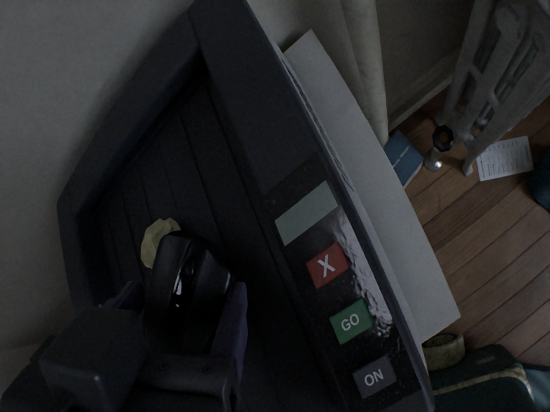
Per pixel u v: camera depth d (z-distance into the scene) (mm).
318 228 177
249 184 246
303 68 395
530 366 524
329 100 376
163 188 290
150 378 104
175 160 285
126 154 286
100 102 327
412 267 322
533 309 695
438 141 663
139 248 301
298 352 219
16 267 455
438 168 853
